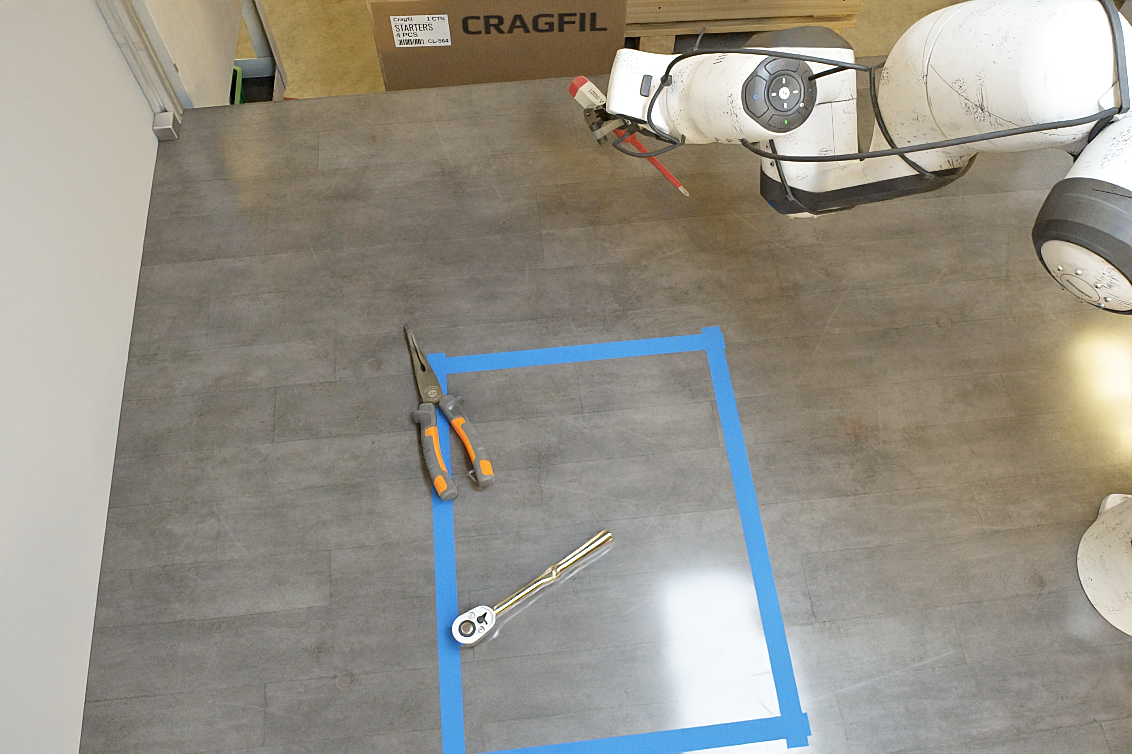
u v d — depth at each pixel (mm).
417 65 1708
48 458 892
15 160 879
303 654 939
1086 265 557
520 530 1004
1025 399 1085
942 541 1000
